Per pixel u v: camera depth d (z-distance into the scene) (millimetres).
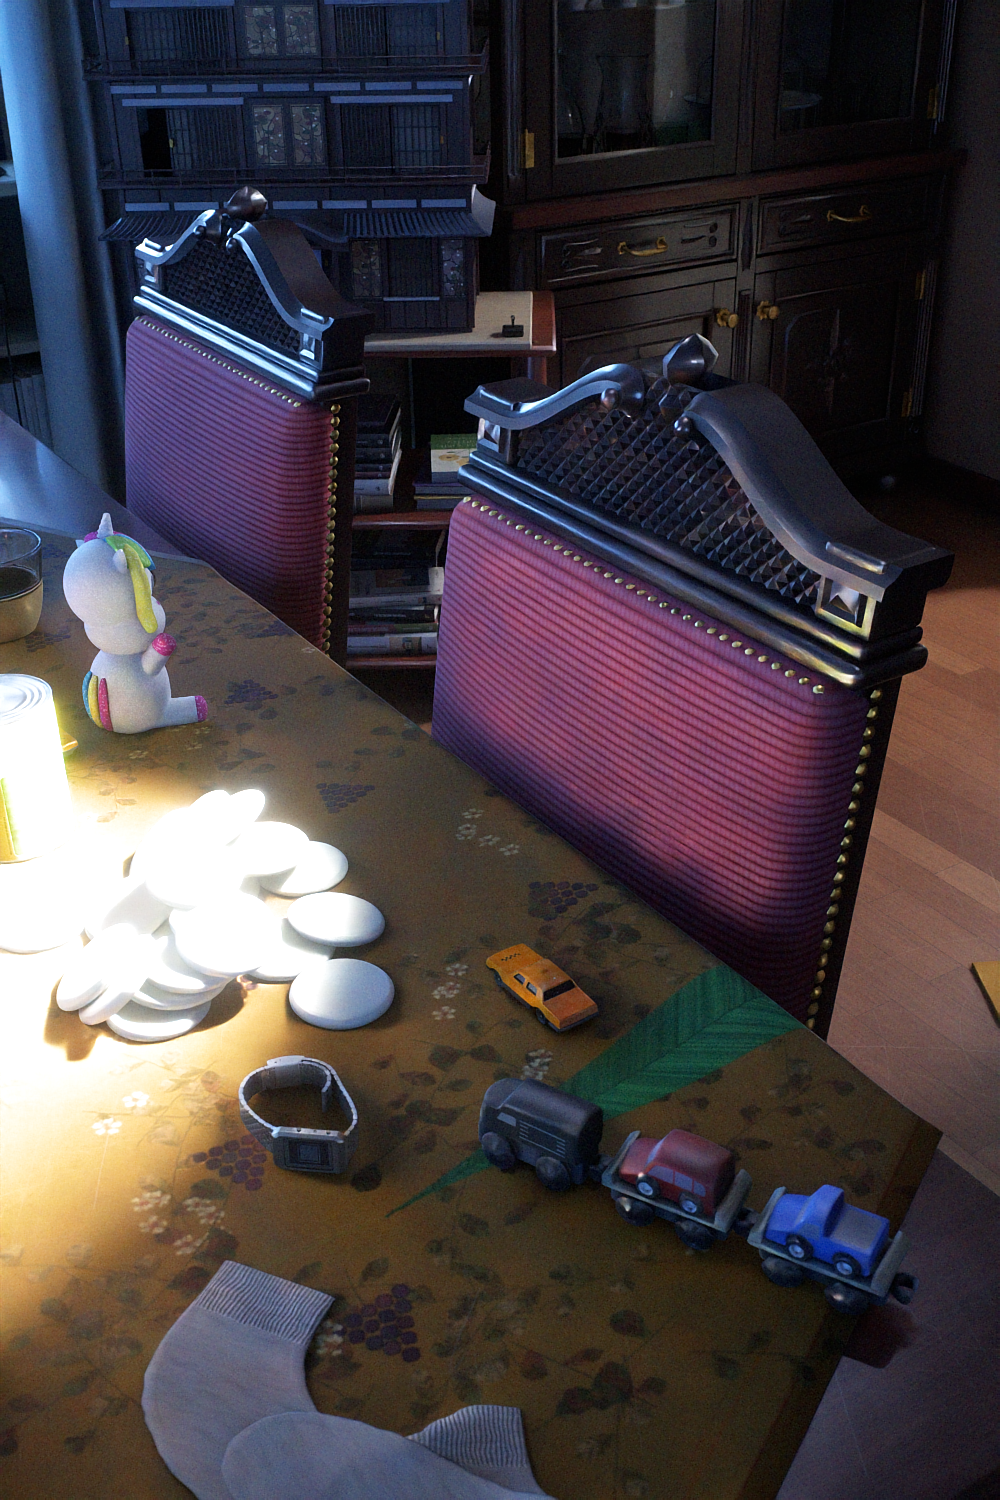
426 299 2567
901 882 2385
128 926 907
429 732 2824
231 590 1421
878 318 3570
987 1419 654
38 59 2670
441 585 2913
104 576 1120
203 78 2390
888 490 3837
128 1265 732
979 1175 1849
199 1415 657
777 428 996
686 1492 625
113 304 2906
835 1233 688
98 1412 662
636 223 3099
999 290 3555
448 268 2548
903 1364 679
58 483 1688
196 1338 692
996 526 3664
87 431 2986
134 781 1124
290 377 1482
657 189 3081
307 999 891
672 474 1062
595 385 1090
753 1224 722
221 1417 656
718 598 1015
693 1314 702
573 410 1131
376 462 2737
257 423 1508
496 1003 897
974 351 3663
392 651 2876
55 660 1301
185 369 1631
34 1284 723
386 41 2593
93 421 2978
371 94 2425
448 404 3320
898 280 3551
